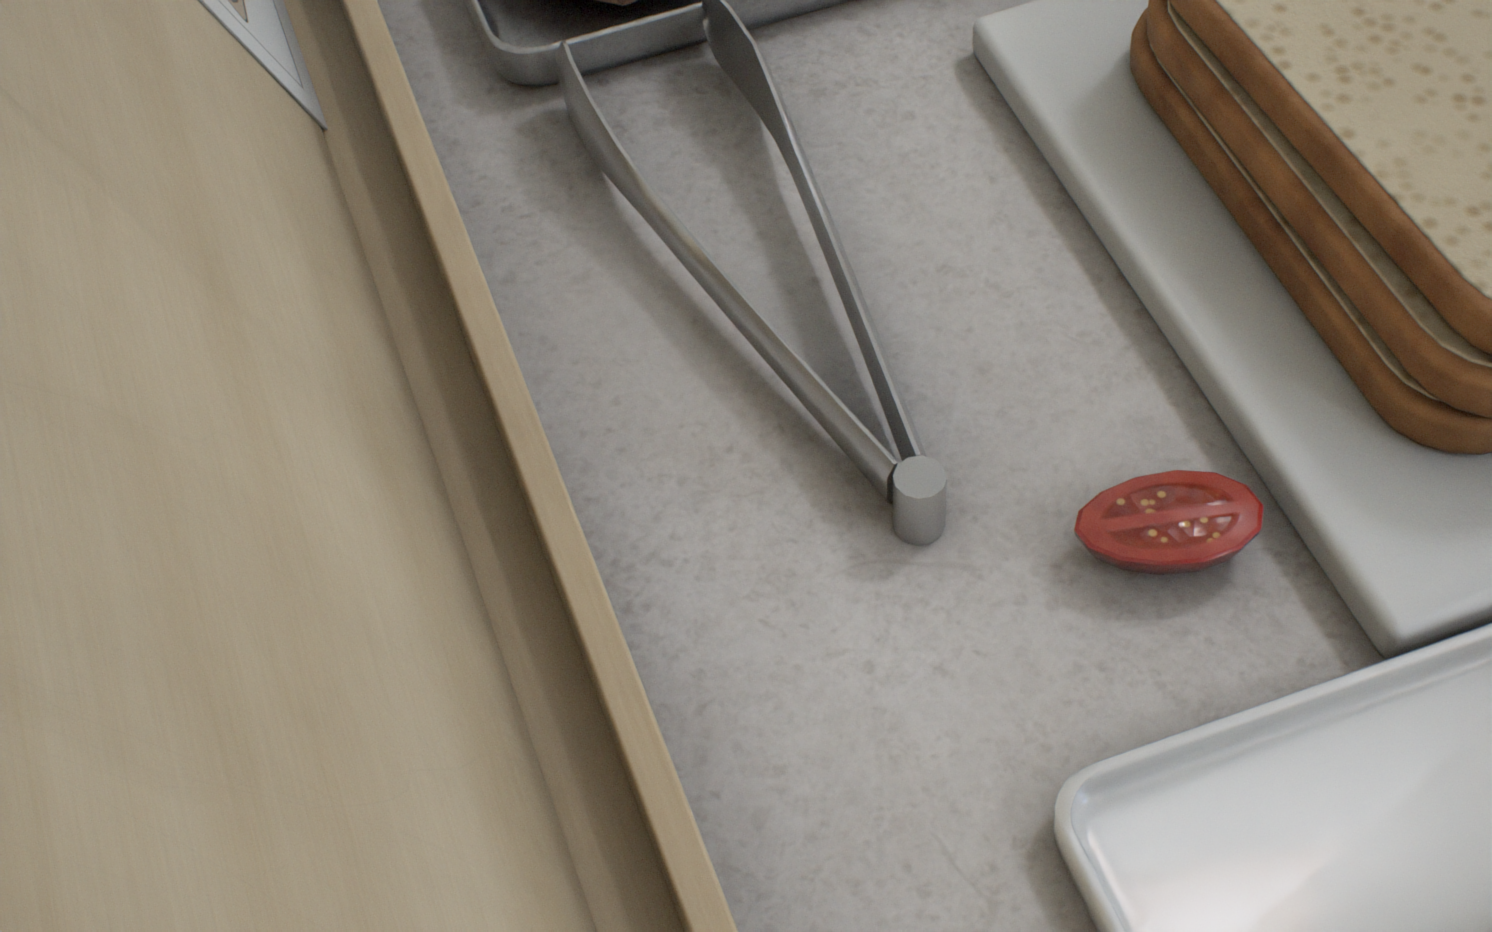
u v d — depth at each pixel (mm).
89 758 258
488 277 508
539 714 419
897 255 505
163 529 313
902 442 465
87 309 332
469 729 385
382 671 362
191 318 370
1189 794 411
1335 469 445
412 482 434
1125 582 445
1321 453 447
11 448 283
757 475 467
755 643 441
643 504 464
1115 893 399
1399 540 433
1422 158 444
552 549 428
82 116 376
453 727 378
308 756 316
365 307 472
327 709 332
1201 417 470
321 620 349
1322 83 459
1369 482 442
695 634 443
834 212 514
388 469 424
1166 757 411
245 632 319
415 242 499
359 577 376
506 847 370
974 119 531
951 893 404
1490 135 447
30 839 237
